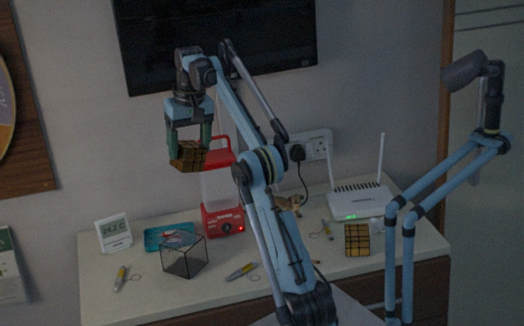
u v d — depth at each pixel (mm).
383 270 1647
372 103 1902
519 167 1888
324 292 1168
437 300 1717
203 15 1619
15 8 1574
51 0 1585
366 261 1634
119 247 1764
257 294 1585
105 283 1648
